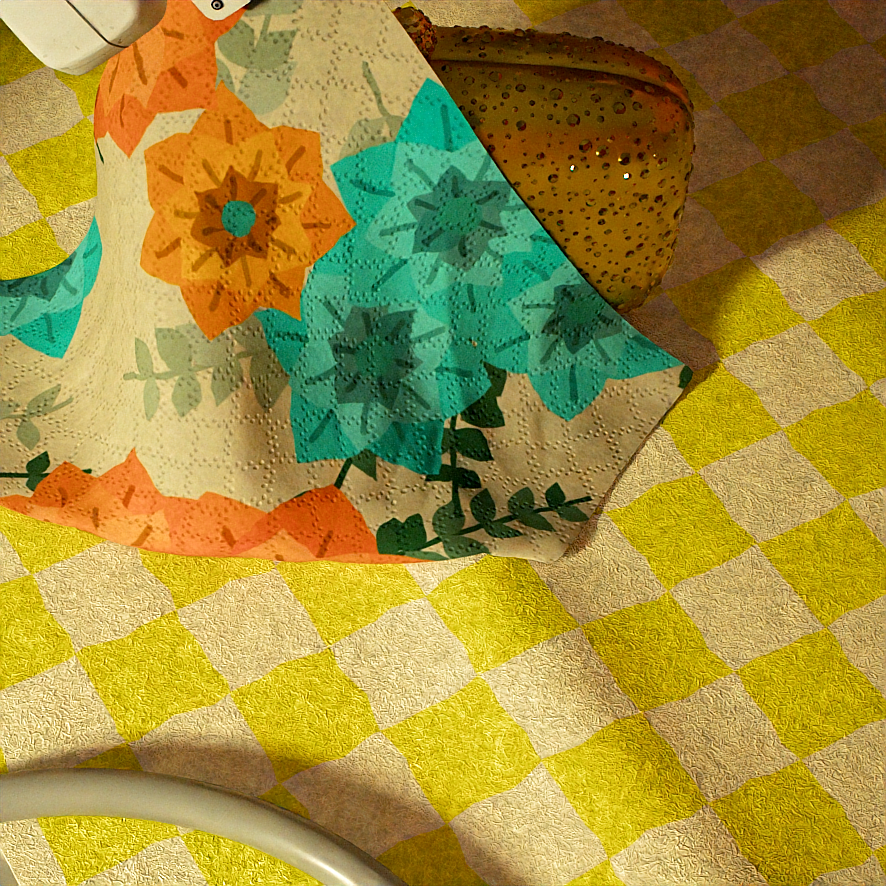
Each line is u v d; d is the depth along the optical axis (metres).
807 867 0.634
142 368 0.694
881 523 0.706
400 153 0.666
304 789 0.654
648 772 0.647
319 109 0.662
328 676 0.676
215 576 0.698
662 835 0.635
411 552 0.690
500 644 0.674
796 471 0.718
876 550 0.700
